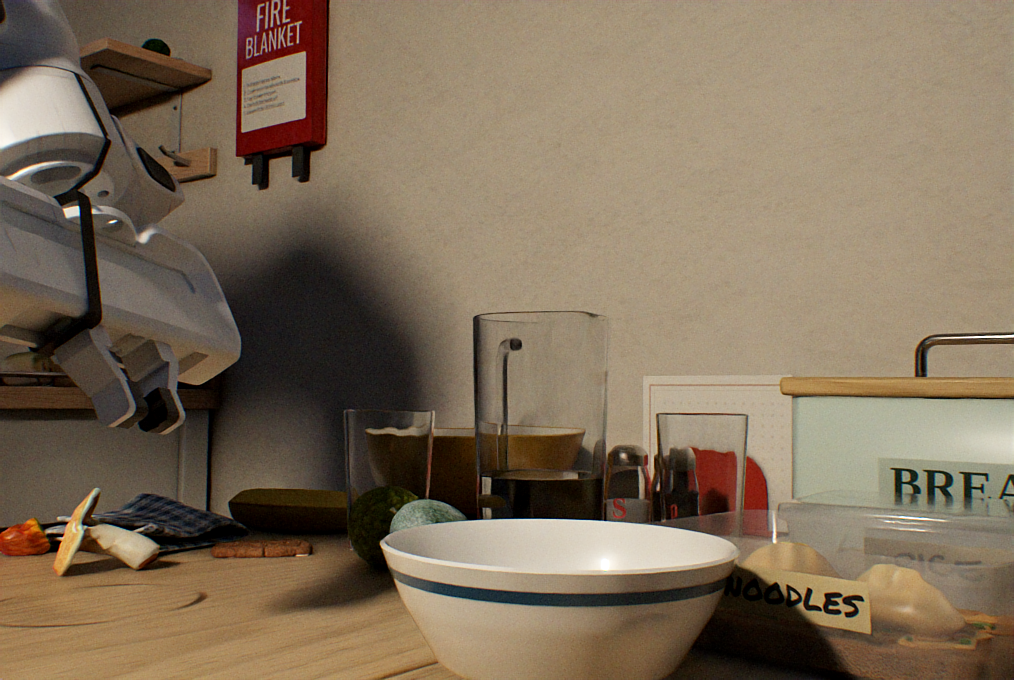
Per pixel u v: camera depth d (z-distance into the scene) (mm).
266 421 1506
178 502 864
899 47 974
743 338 1054
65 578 661
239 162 1581
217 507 1565
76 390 1385
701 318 1084
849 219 993
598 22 1187
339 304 1426
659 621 373
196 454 1547
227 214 1592
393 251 1367
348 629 525
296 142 1456
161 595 608
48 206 490
